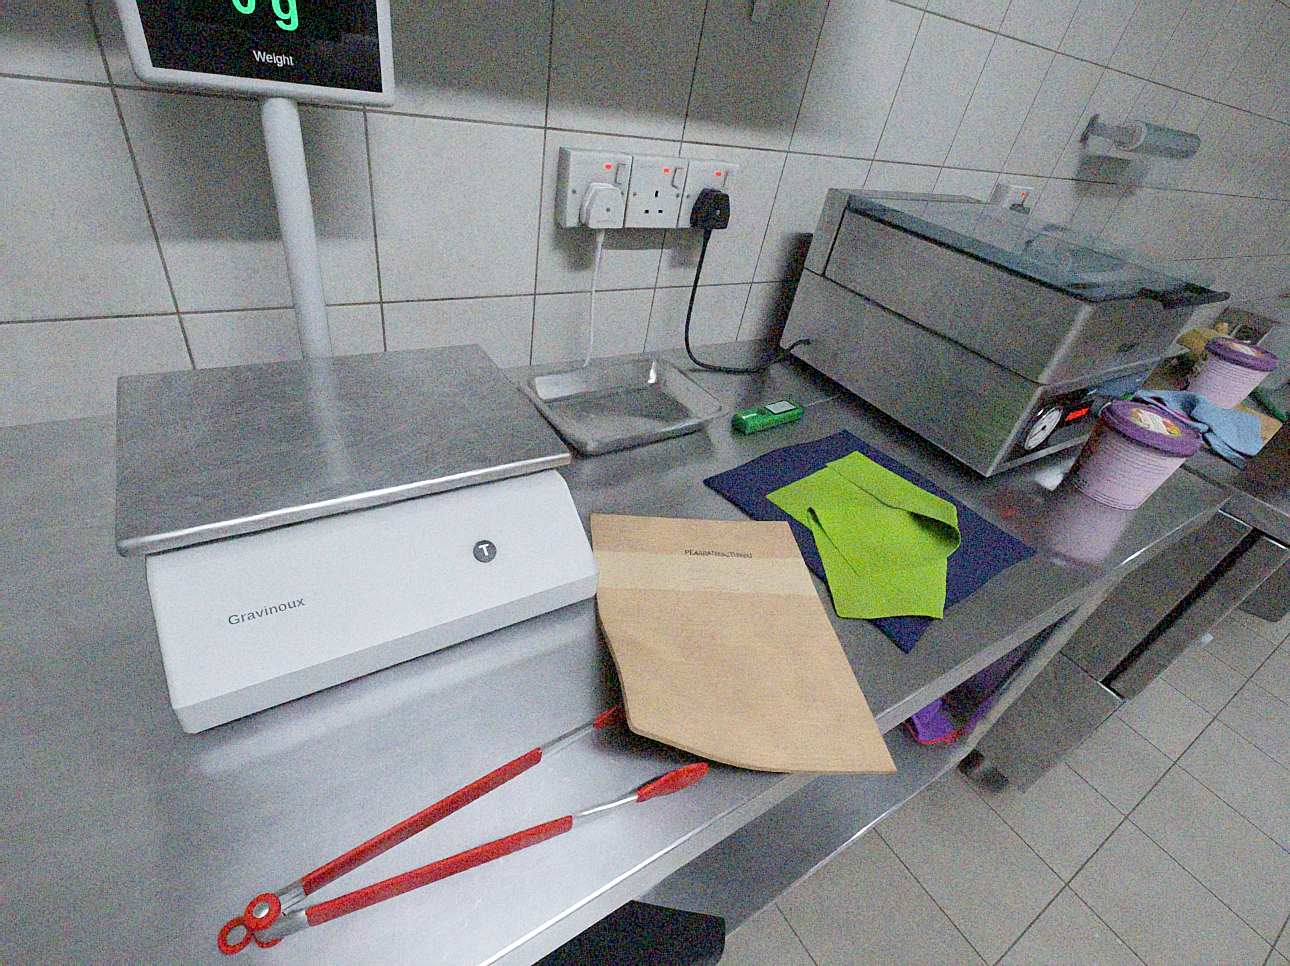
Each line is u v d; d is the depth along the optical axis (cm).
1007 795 147.2
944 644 57.4
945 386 82.8
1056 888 131.4
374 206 67.3
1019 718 131.4
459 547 47.8
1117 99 129.9
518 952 34.4
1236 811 154.1
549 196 77.1
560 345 91.0
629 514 65.2
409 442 51.3
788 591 59.1
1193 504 87.8
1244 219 210.4
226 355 68.1
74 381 62.1
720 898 101.0
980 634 59.3
